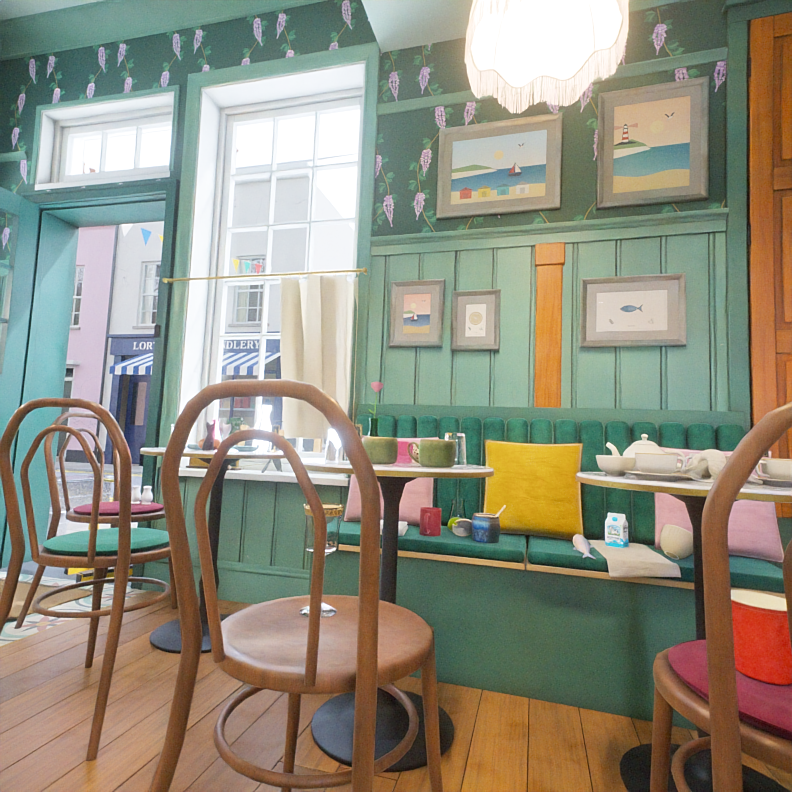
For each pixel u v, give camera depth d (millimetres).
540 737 1464
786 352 1999
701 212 2121
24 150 3246
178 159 2927
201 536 818
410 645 890
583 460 2086
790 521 1968
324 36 2749
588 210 2285
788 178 2061
